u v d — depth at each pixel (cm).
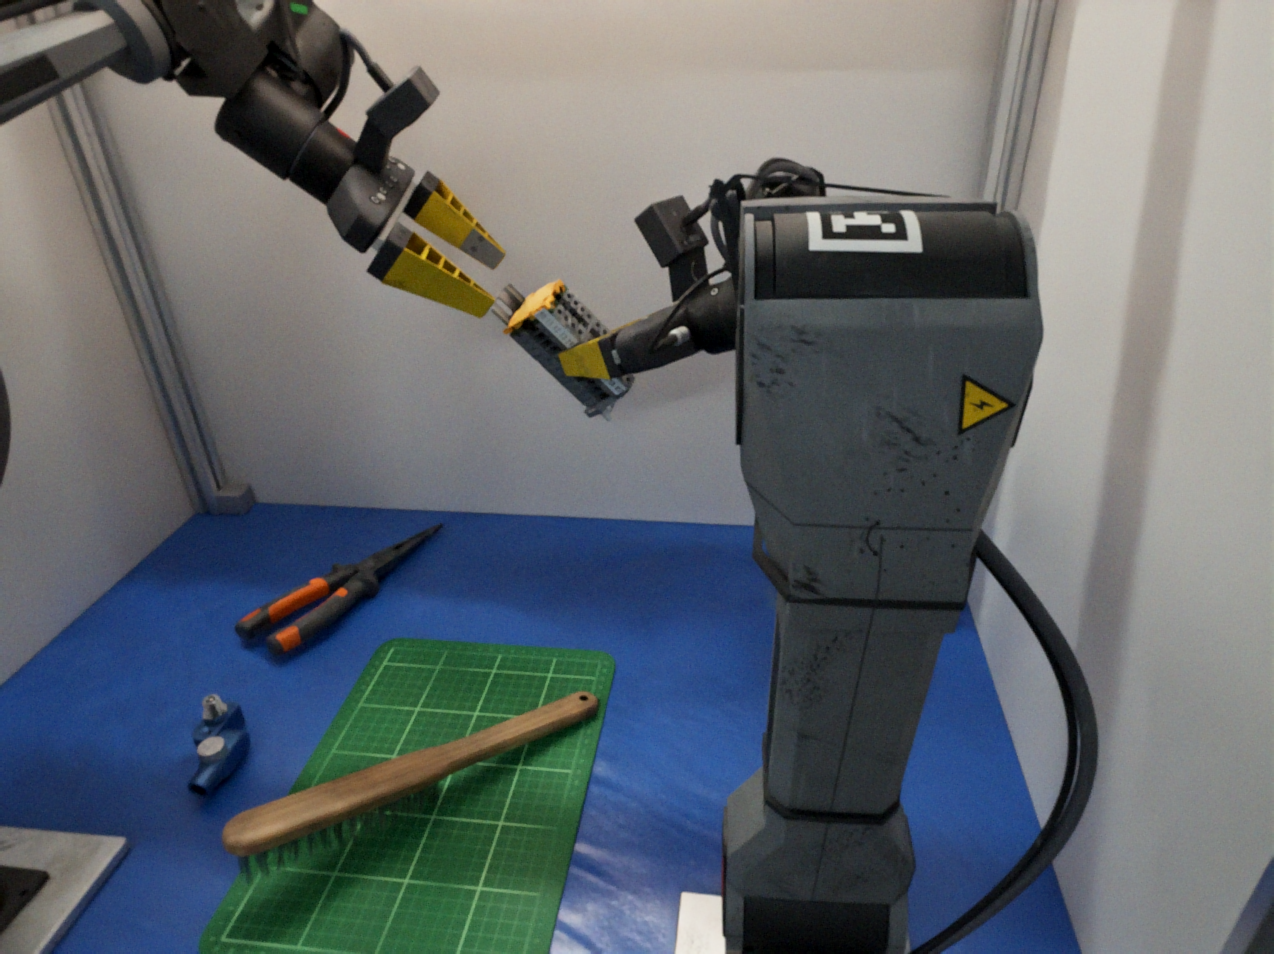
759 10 67.2
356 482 95.7
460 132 74.8
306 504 98.3
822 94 69.6
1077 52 57.5
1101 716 48.9
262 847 51.3
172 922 53.9
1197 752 38.6
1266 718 33.6
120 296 84.2
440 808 60.4
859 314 23.0
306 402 91.2
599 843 57.9
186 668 74.4
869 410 23.2
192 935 53.1
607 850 57.4
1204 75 40.6
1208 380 38.9
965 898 53.8
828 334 23.0
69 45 46.1
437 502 95.7
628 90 71.3
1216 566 37.6
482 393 87.8
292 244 82.2
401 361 87.2
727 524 92.3
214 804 61.7
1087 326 53.4
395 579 85.1
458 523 93.9
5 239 71.8
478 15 69.9
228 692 71.7
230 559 89.0
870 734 28.9
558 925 52.9
